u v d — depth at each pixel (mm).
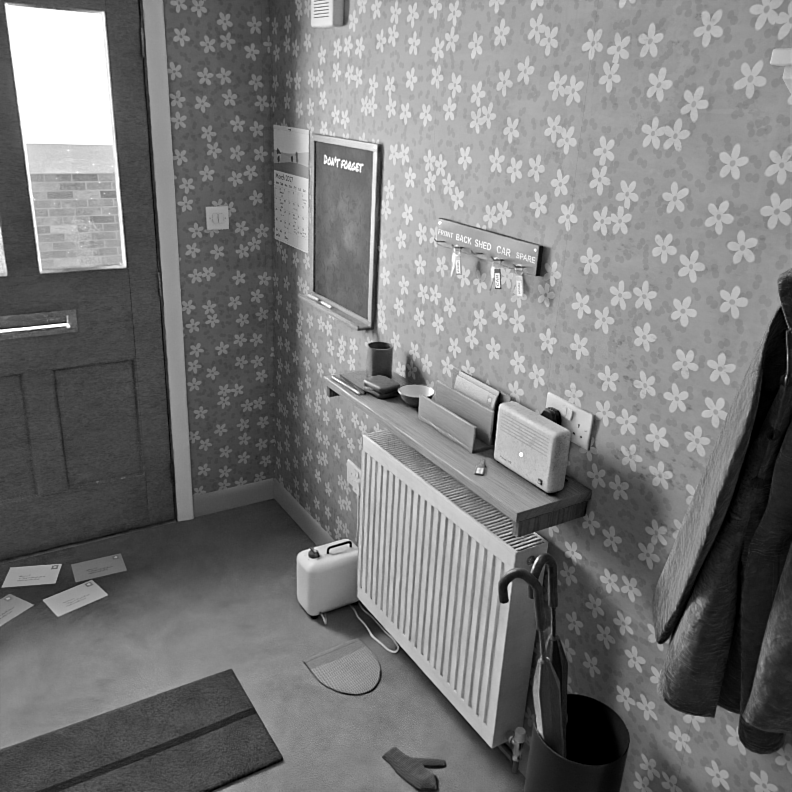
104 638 2539
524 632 1904
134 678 2377
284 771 2082
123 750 2116
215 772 2057
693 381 1440
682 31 1346
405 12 2034
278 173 2869
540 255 1728
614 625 1723
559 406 1751
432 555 2106
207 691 2328
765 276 1285
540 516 1647
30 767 2049
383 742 2190
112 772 2048
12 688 2316
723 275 1351
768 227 1267
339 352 2680
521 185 1756
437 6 1915
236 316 3063
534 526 1648
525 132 1718
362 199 2362
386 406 2109
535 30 1644
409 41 2039
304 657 2499
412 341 2260
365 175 2324
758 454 1214
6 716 2216
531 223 1747
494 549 1852
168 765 2076
